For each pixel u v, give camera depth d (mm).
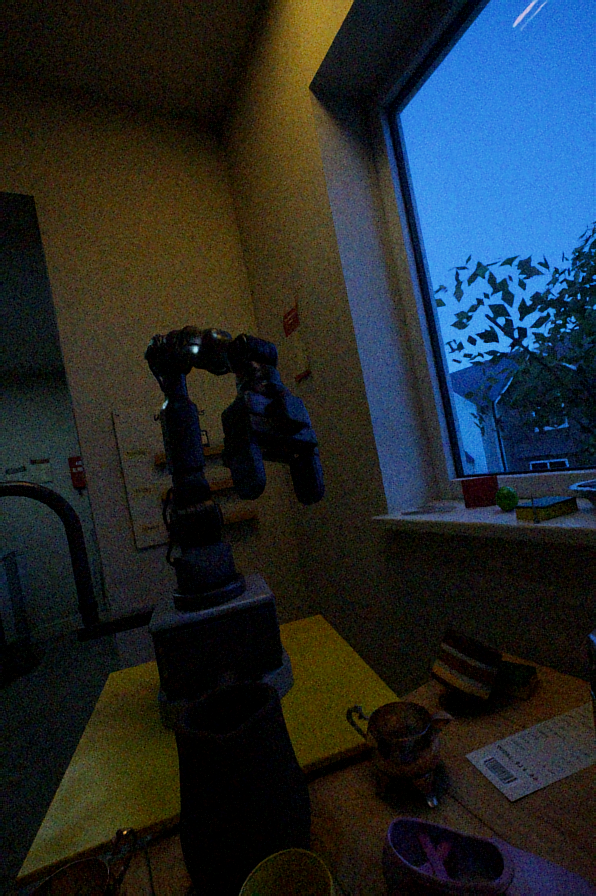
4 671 3248
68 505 745
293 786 415
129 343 1337
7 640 2965
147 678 891
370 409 1059
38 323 2918
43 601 3819
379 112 1099
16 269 2231
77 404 1254
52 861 483
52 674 3006
